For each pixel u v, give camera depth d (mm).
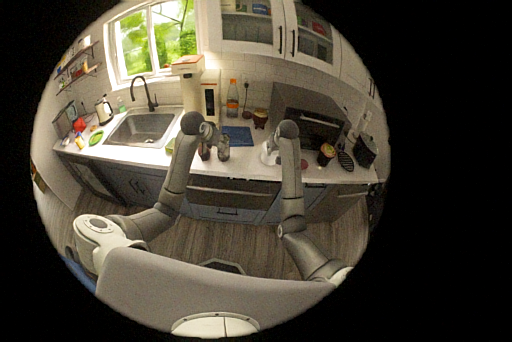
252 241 1315
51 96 815
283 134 442
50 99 814
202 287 95
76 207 1513
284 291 81
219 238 1364
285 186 424
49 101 804
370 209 1103
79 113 1423
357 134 864
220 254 1251
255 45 550
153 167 839
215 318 63
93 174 1040
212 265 977
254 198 969
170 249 1289
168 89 1140
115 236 175
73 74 822
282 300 73
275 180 750
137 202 1450
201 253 1265
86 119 1325
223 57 893
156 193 1173
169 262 116
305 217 1136
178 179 458
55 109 1001
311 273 176
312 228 1294
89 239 143
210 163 802
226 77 1006
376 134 859
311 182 719
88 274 609
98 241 147
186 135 433
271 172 744
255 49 567
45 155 923
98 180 1103
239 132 947
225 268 953
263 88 1014
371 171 647
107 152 905
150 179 1008
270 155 715
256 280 101
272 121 944
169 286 94
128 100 1251
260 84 996
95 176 1058
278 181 801
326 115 625
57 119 953
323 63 495
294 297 71
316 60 501
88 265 125
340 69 466
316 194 863
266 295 82
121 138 1168
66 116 1113
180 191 474
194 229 1437
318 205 957
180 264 116
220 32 528
